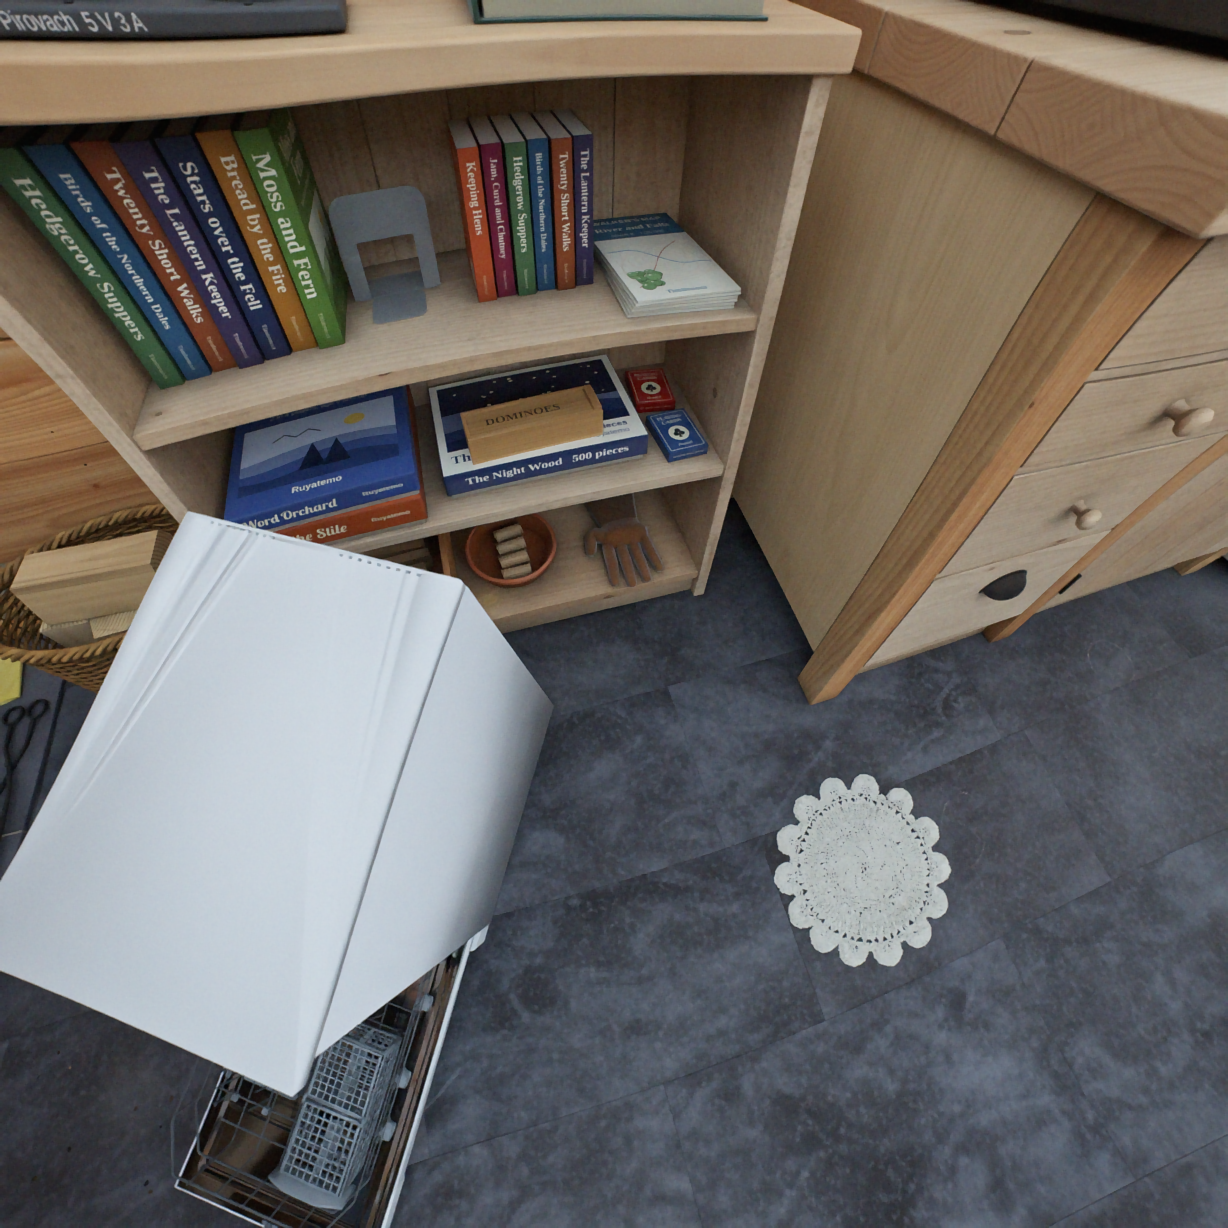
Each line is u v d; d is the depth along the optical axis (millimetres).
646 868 895
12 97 318
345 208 565
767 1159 676
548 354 622
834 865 891
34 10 317
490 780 653
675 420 889
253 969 346
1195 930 822
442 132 607
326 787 388
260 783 390
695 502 1030
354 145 591
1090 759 981
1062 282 396
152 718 410
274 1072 324
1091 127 345
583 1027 767
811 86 440
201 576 450
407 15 399
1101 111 338
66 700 1013
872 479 722
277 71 338
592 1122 700
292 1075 323
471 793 588
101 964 349
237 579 447
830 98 579
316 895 363
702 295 633
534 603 1055
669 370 991
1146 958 801
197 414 551
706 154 648
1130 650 1112
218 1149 635
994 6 479
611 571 1071
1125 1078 722
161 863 372
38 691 1009
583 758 991
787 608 1158
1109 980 785
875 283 609
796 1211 648
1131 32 411
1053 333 415
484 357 602
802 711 1040
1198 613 1168
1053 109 363
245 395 566
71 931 357
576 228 612
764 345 684
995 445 507
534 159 535
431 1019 678
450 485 793
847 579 838
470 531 1089
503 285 648
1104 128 338
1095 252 368
